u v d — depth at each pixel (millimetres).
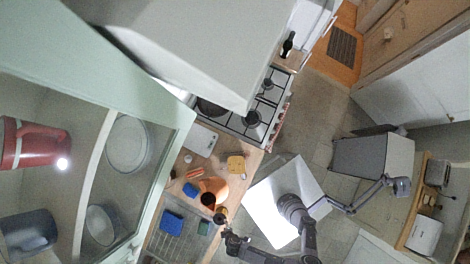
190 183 861
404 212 867
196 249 804
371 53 1675
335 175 1702
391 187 1141
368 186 1468
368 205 1337
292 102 1839
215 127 949
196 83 171
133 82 160
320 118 1805
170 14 109
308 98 1843
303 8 638
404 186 413
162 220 807
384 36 1402
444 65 587
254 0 147
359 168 1168
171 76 187
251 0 145
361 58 1924
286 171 1049
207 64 134
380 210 1145
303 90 1858
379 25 1534
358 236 1541
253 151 880
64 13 55
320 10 599
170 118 290
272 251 1590
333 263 1521
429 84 799
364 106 1735
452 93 636
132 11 97
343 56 1924
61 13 53
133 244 305
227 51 141
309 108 1825
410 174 841
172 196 847
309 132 1784
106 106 138
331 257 1539
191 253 800
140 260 781
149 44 109
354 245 1513
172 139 345
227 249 447
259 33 157
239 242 458
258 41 157
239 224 1653
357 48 1950
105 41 100
